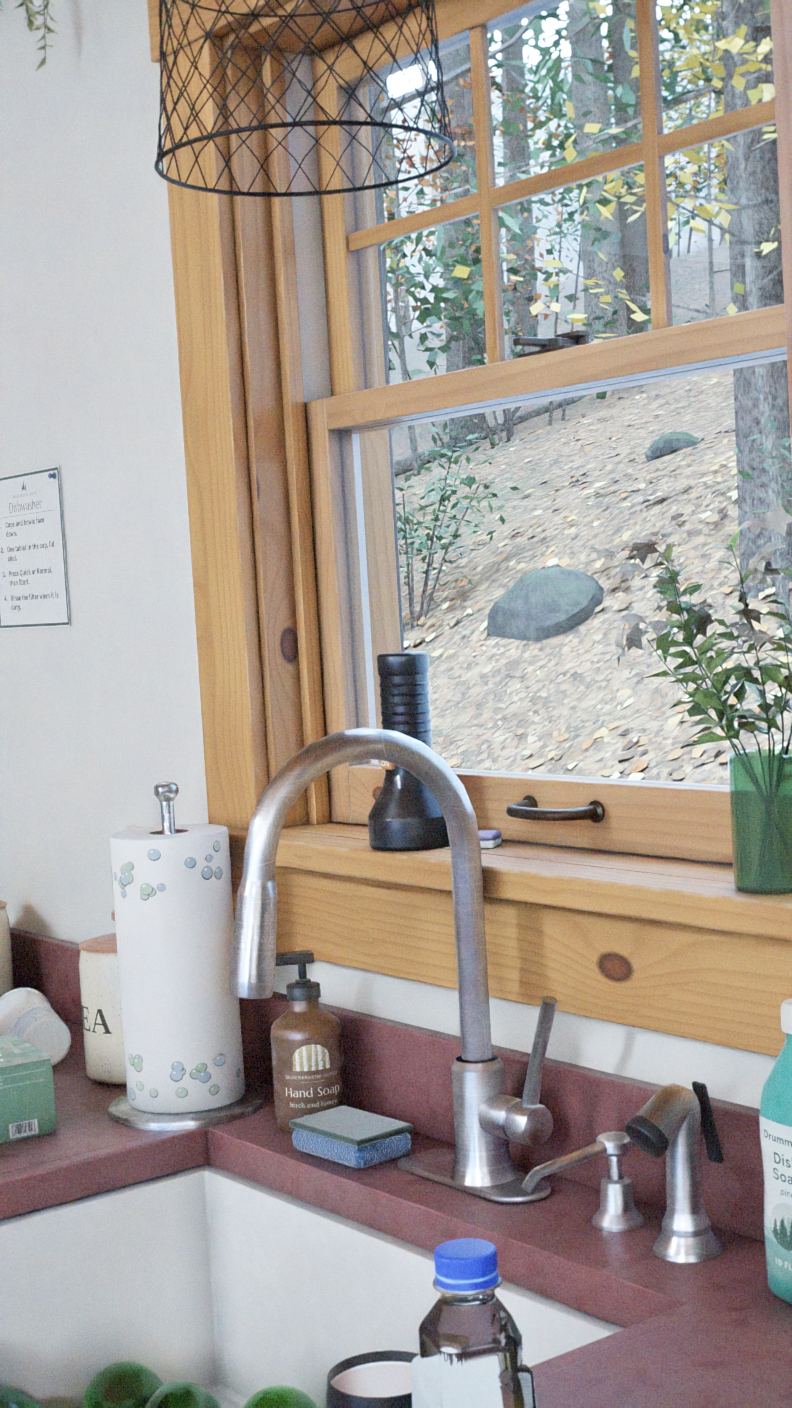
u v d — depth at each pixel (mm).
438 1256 870
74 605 2309
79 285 2231
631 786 1642
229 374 1951
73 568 2303
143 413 2136
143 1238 1804
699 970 1482
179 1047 1873
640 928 1531
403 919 1789
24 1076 1852
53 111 2246
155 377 2109
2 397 2419
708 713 1447
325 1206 1700
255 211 1956
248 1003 2024
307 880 1914
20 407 2381
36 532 2367
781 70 976
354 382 1979
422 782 1768
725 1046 1494
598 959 1575
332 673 1988
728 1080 1494
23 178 2322
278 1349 1764
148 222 2092
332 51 1958
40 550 2362
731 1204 1474
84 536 2274
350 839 1862
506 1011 1709
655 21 1605
